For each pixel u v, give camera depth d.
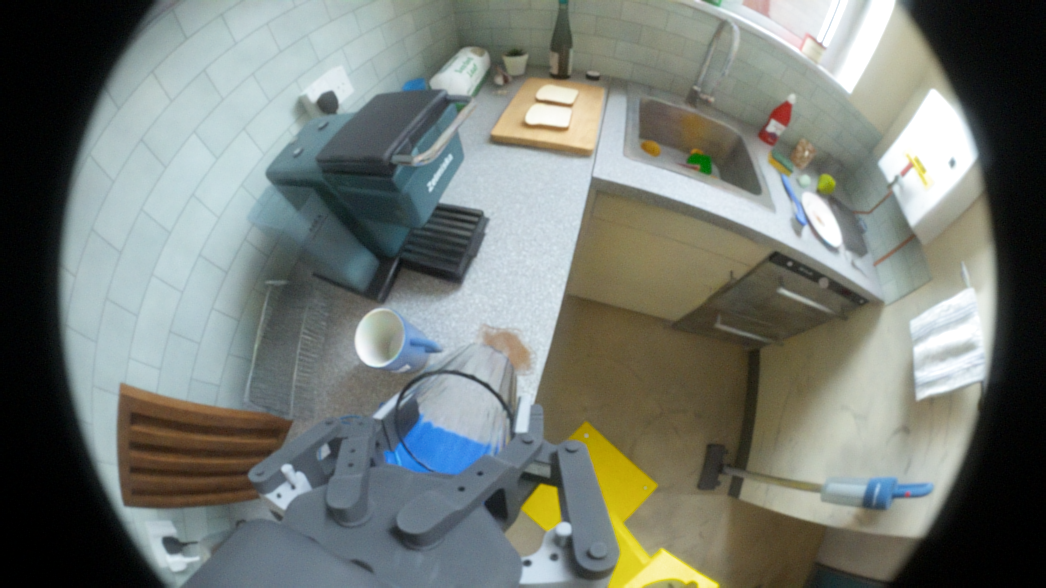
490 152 0.581
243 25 0.129
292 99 0.325
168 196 0.147
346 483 0.060
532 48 0.742
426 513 0.055
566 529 0.056
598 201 0.662
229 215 0.284
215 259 0.272
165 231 0.155
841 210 0.499
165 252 0.162
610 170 0.549
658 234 0.696
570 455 0.090
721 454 0.982
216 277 0.280
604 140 0.595
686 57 0.593
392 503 0.063
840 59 0.285
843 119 0.408
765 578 0.567
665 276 0.870
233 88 0.190
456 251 0.427
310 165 0.248
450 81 0.560
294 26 0.228
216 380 0.282
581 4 0.546
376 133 0.220
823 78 0.350
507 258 0.464
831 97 0.384
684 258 0.747
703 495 0.940
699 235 0.637
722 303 0.863
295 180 0.260
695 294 0.907
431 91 0.250
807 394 0.701
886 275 0.383
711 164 0.742
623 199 0.626
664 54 0.617
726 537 0.800
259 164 0.317
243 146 0.266
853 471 0.306
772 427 0.844
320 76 0.359
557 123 0.572
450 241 0.436
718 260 0.693
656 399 1.174
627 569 0.362
